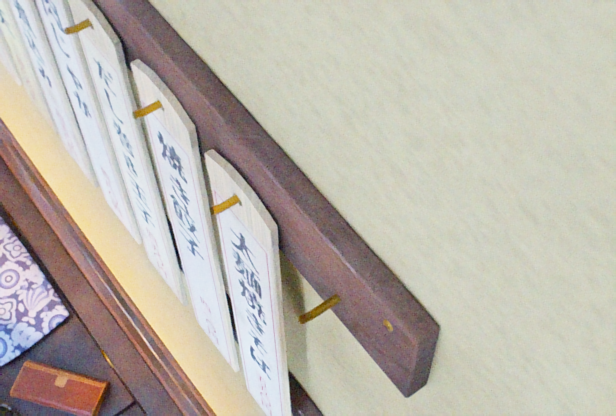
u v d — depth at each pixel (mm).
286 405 764
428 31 313
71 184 1409
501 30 278
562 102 273
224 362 1110
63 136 966
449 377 486
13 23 863
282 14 406
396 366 495
